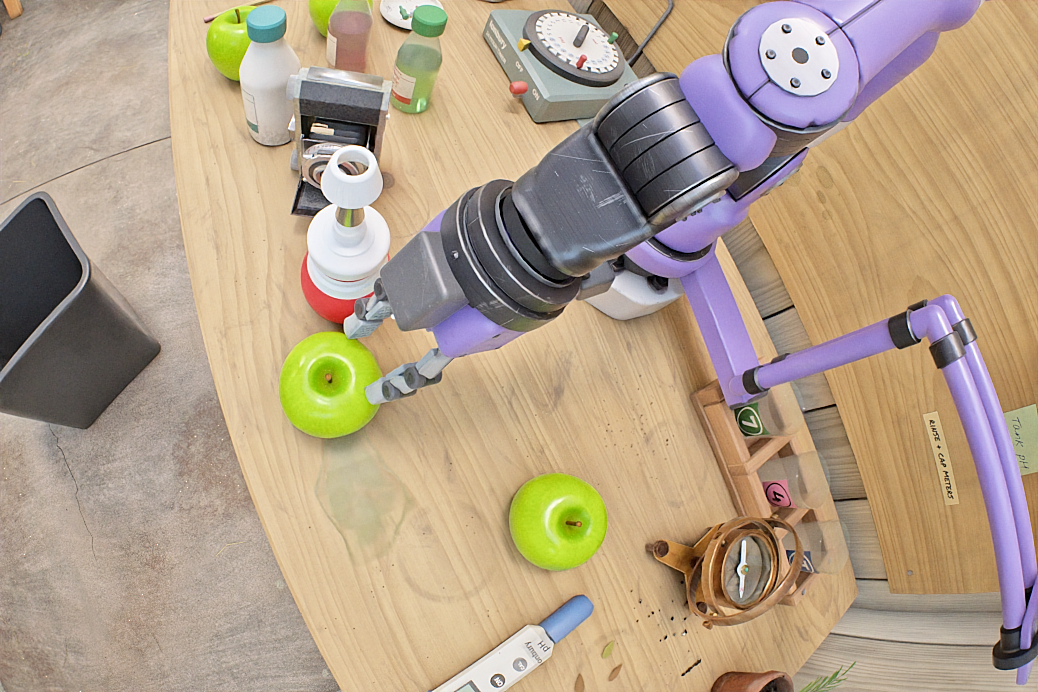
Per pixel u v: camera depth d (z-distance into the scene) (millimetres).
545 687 331
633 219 164
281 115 366
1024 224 234
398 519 342
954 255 311
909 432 395
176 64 391
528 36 487
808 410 548
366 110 320
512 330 198
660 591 392
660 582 395
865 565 486
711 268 413
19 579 693
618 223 165
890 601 448
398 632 313
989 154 247
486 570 351
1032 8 144
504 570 355
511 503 375
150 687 758
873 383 429
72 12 1182
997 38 191
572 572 372
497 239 178
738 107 127
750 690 321
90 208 1065
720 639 395
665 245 379
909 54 167
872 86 199
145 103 1218
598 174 164
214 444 1036
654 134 140
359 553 324
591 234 169
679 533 417
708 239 364
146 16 1307
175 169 363
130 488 920
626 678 354
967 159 269
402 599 323
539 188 171
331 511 327
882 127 337
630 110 141
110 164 1123
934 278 337
